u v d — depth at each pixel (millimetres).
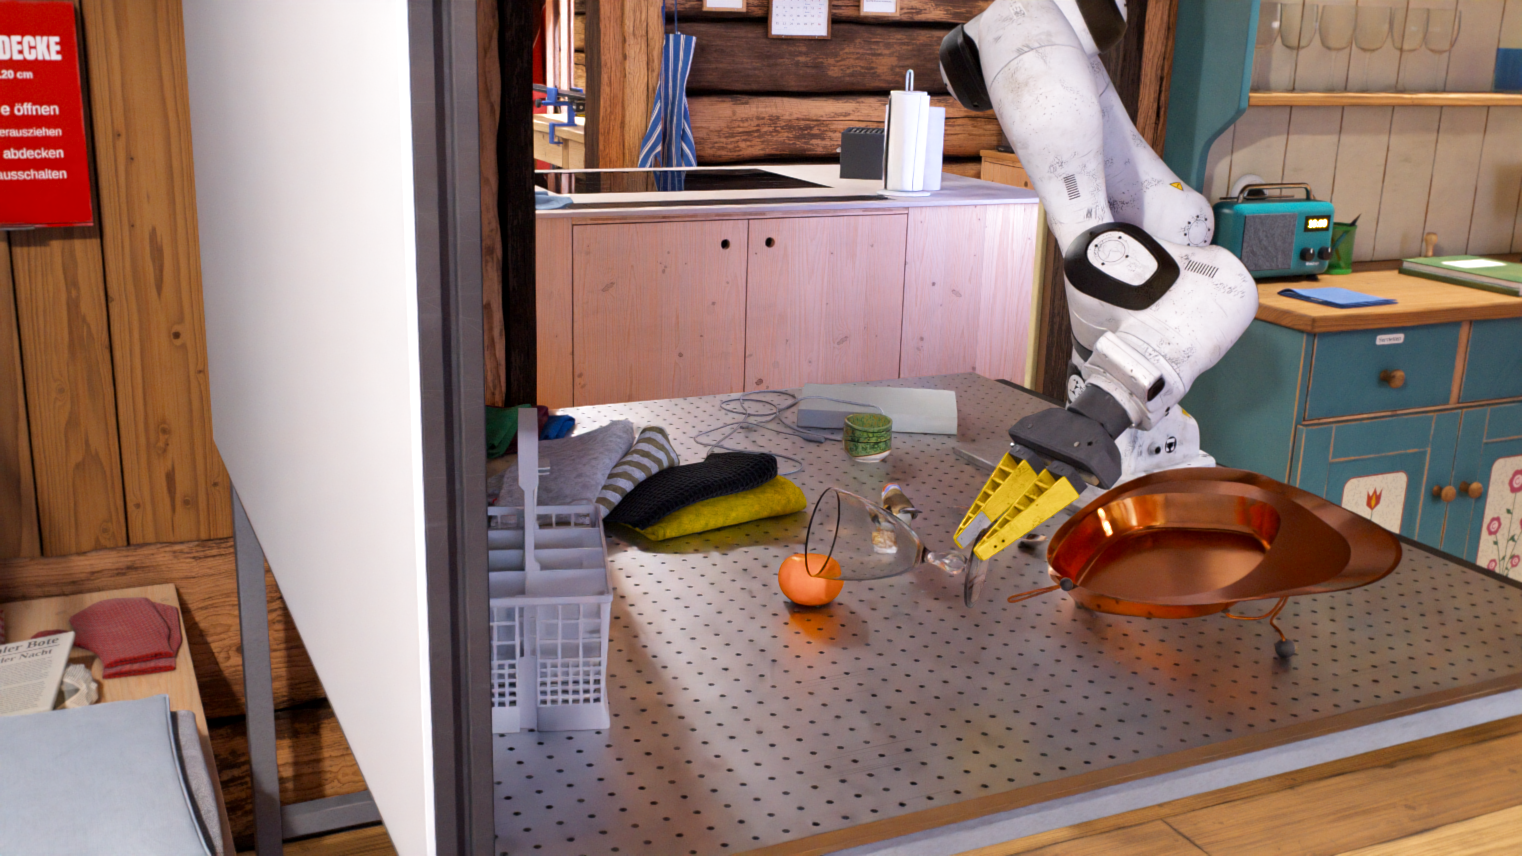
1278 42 2977
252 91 1406
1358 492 2774
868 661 1424
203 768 1596
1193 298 1402
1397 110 3154
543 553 1350
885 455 2056
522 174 2425
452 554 950
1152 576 1587
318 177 1125
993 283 4105
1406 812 2755
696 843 1105
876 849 1164
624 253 3636
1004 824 1216
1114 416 1398
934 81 6156
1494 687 1430
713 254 3735
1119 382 1386
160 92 2177
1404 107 3160
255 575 2105
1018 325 4175
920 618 1529
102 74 2140
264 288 1456
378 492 1024
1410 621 1557
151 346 2261
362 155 968
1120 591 1578
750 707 1323
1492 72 3240
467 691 973
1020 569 1673
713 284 3756
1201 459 2043
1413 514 2860
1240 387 2805
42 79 2051
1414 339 2760
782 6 5776
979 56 1686
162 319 2258
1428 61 3155
